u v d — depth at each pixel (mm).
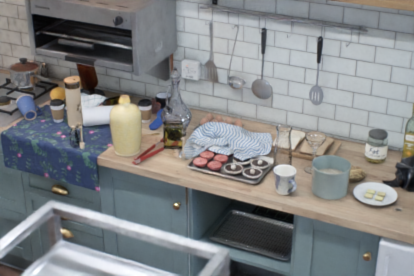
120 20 3260
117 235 3549
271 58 3448
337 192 2982
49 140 3462
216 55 3572
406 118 3280
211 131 3426
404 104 3256
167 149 3384
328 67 3341
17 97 3873
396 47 3164
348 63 3291
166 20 3497
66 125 3601
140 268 1856
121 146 3294
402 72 3199
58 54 3524
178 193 3259
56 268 1866
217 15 3478
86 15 3358
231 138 3408
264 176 3168
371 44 3207
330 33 3269
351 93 3345
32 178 3642
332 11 3222
